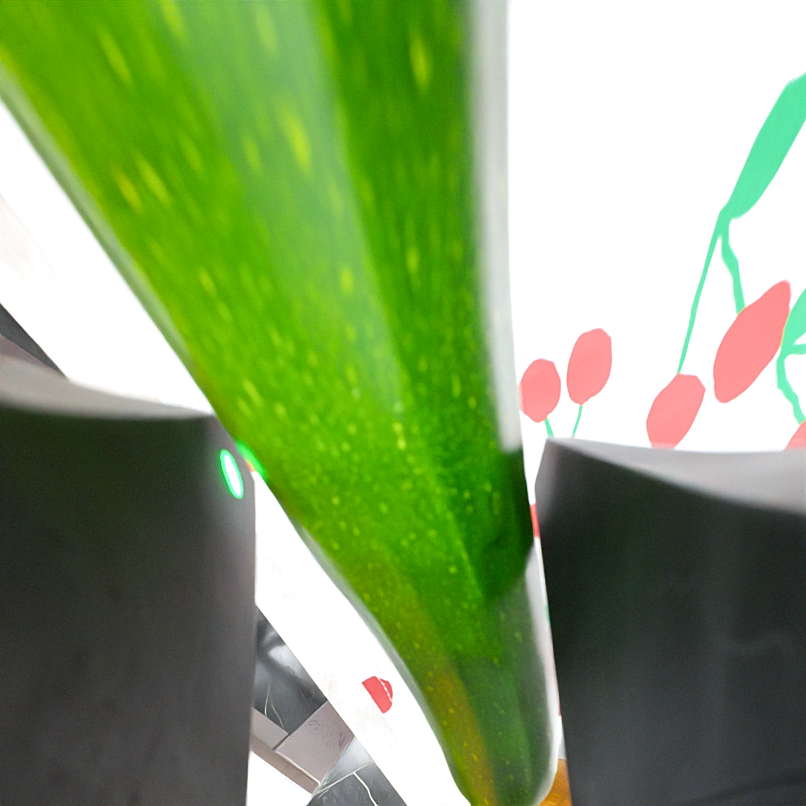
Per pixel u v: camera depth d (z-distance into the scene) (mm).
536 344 188
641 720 55
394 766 255
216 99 53
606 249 183
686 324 189
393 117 56
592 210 181
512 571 90
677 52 177
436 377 65
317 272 57
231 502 82
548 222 181
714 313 189
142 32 53
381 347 60
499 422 74
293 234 56
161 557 60
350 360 60
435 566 81
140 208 59
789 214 186
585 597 72
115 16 53
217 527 76
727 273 187
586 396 193
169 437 67
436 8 57
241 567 84
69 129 58
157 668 56
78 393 63
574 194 180
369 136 55
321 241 56
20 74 58
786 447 54
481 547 82
